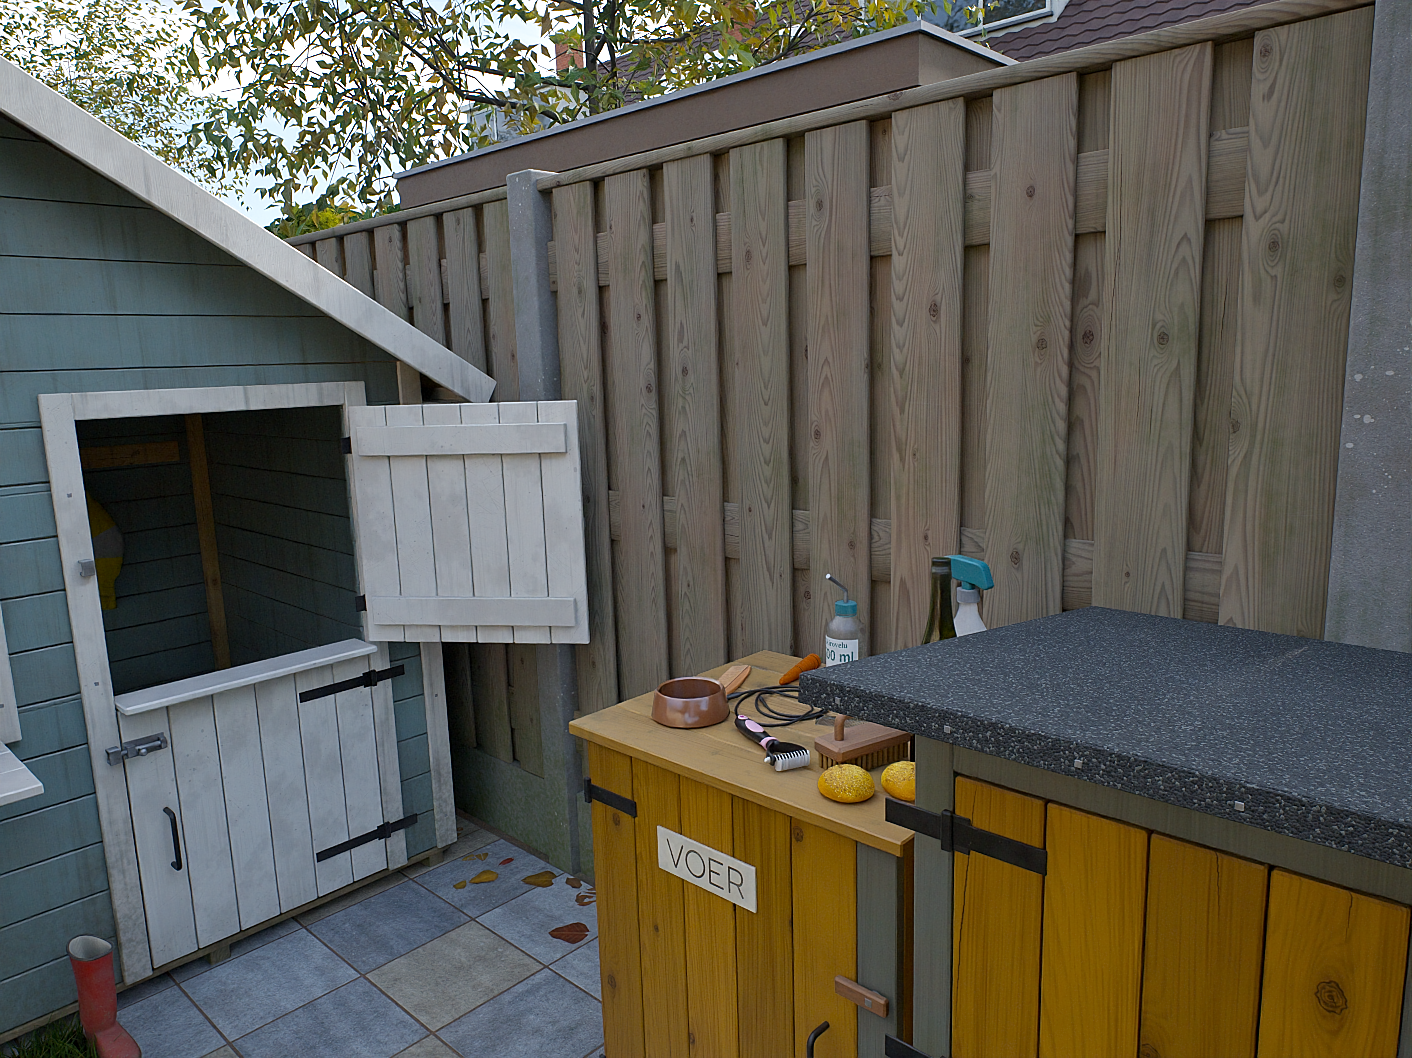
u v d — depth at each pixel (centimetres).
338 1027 208.2
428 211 271.1
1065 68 148.7
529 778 280.3
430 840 271.1
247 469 330.9
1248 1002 84.1
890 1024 126.1
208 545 357.9
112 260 202.9
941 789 102.4
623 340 225.6
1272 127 132.0
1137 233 145.7
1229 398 143.3
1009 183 157.9
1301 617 138.2
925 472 176.3
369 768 253.2
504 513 236.2
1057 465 159.3
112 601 333.7
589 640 239.6
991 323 163.5
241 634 356.5
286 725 235.8
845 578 192.1
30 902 201.8
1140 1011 91.9
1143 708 91.8
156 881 217.5
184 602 357.9
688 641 225.5
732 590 217.9
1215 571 146.7
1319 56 127.2
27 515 194.9
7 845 197.8
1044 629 131.5
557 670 258.0
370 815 254.7
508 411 231.3
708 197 201.8
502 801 292.1
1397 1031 76.8
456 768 307.9
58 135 177.6
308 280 213.4
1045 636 126.4
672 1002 156.6
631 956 162.3
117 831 210.6
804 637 205.6
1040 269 156.5
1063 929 95.2
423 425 234.5
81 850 207.8
